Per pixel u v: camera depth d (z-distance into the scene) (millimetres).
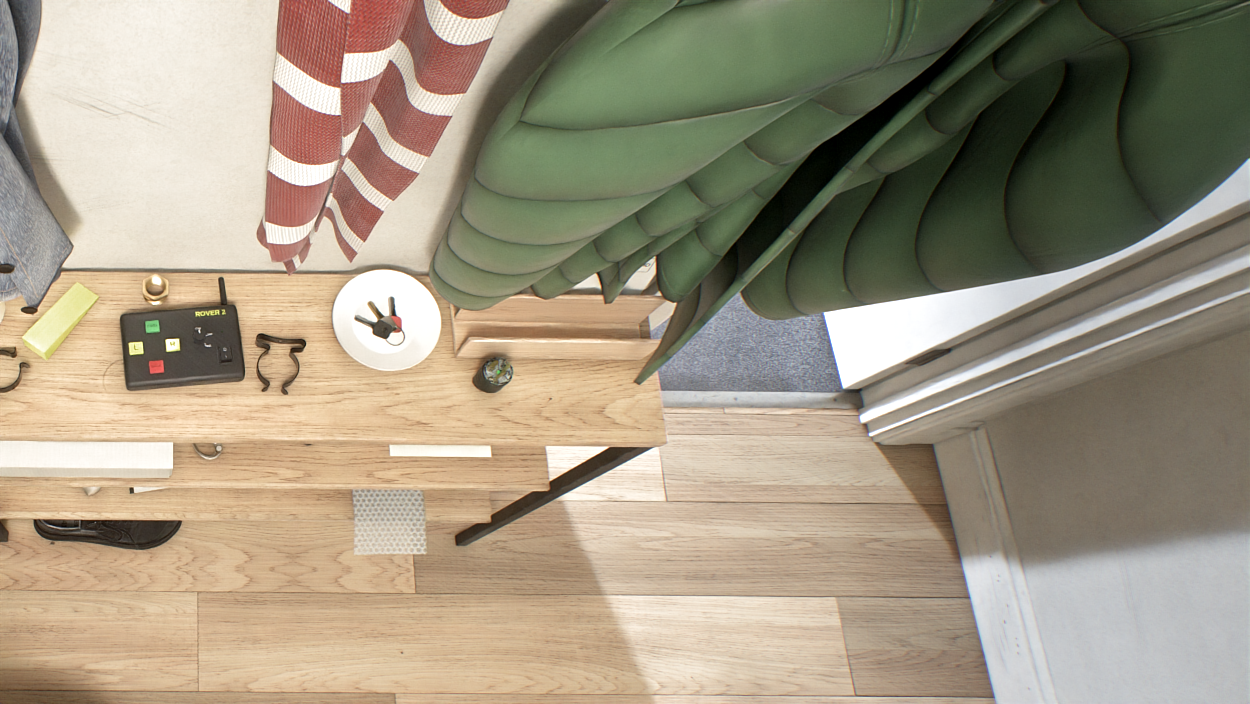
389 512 1759
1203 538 1525
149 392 1208
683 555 1959
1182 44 561
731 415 2051
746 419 2048
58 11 817
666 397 2057
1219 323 1399
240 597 1923
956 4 533
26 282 943
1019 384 1695
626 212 746
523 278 925
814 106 652
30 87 917
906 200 827
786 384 2074
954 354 1825
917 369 1913
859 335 2011
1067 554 1751
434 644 1900
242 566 1942
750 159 724
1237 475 1478
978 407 1795
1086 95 643
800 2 552
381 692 1872
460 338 1226
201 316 1210
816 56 570
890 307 1927
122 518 1752
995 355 1723
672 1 586
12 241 872
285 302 1248
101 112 954
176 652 1890
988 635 1897
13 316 1237
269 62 879
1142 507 1620
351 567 1944
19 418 1196
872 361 1977
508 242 843
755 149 715
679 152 656
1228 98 575
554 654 1897
